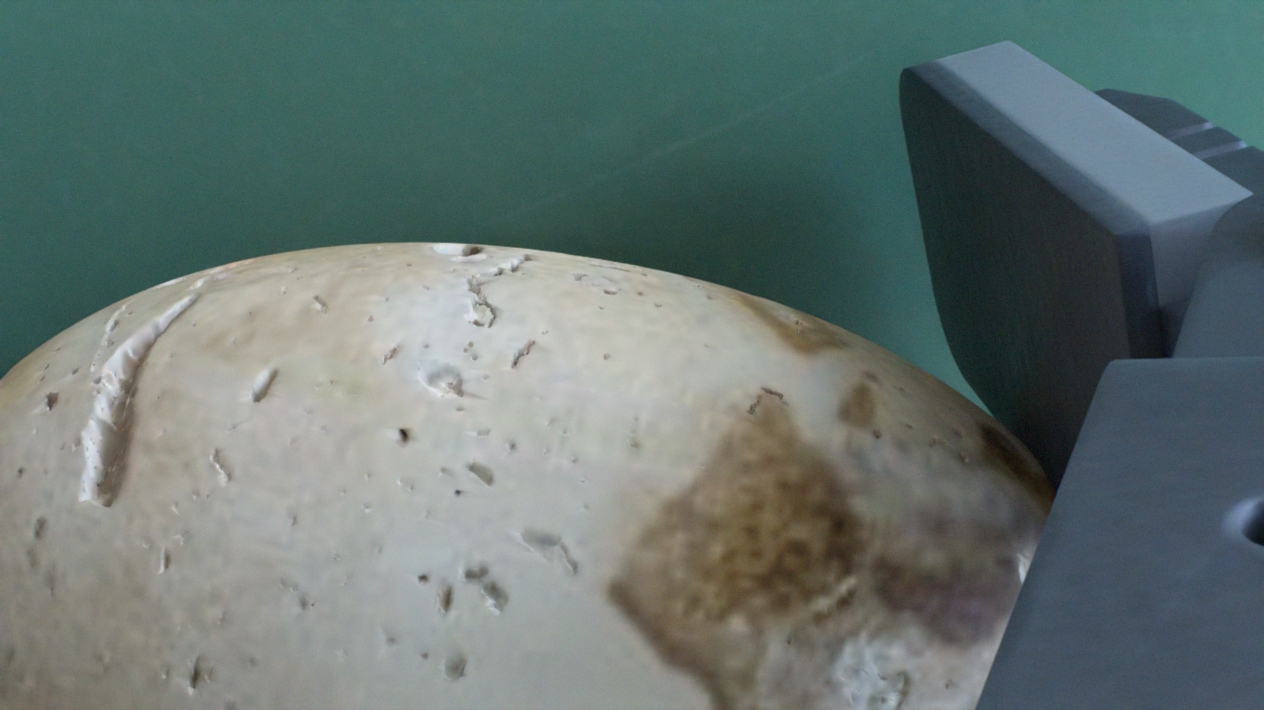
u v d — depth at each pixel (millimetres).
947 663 88
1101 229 76
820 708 87
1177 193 77
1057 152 85
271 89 112
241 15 111
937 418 94
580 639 86
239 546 87
